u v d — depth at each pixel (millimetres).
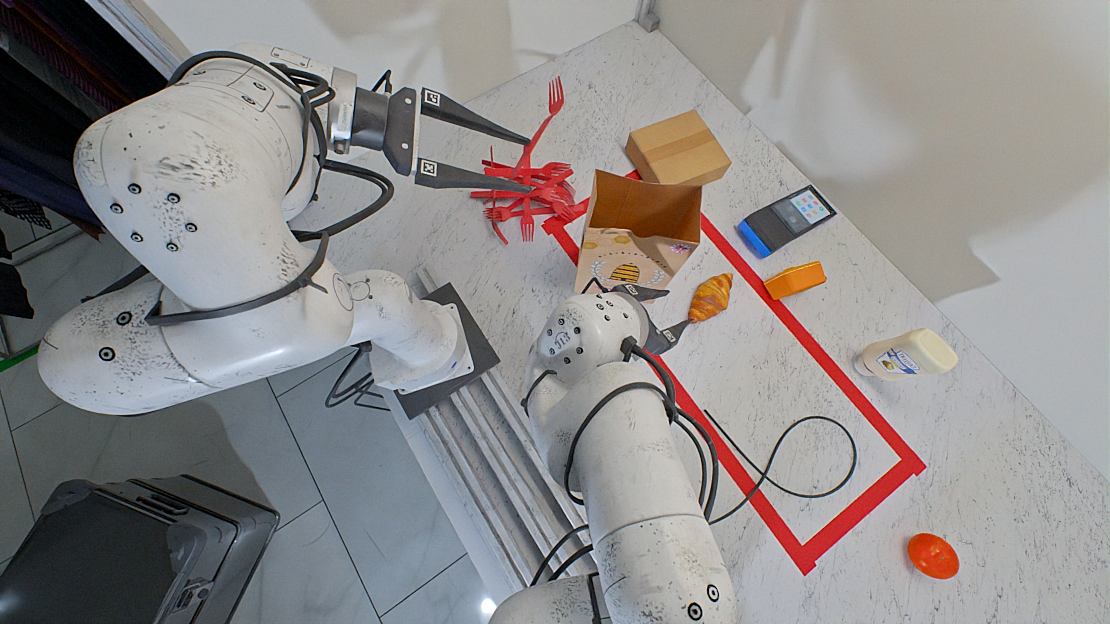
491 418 700
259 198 211
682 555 232
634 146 829
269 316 229
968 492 677
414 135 431
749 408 713
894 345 645
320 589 1253
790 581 633
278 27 592
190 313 216
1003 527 661
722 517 655
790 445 695
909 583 634
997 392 730
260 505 1312
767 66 804
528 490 642
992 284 676
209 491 1286
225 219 198
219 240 199
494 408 705
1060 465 693
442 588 1260
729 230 821
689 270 793
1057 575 641
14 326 1488
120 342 222
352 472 1357
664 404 345
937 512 667
